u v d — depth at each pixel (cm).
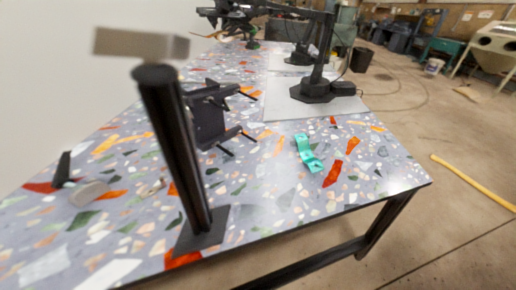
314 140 51.5
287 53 135.9
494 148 155.6
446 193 105.7
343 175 41.9
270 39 225.0
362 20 742.7
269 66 101.4
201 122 39.8
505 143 165.7
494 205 103.0
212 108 40.5
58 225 26.4
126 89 51.5
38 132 32.2
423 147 142.2
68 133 37.1
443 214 93.4
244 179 37.3
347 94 80.8
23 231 25.2
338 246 60.3
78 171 33.8
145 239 26.4
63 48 35.5
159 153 40.0
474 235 86.1
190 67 85.4
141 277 23.0
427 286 66.7
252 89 74.4
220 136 44.8
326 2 210.2
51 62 33.7
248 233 28.9
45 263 22.8
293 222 31.3
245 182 36.8
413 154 132.8
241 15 71.4
